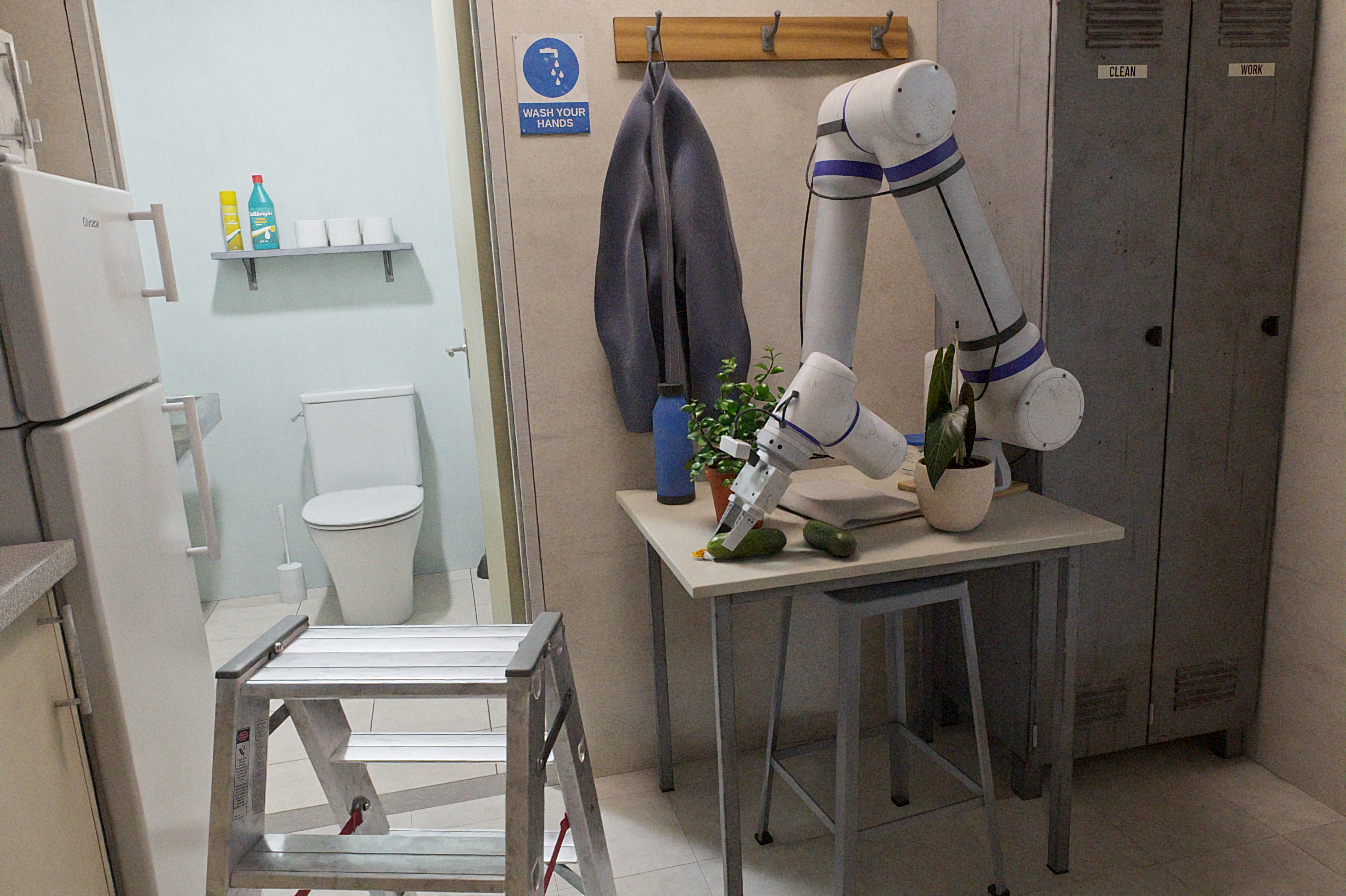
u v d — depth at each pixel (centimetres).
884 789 227.2
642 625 233.8
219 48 344.4
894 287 231.9
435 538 398.7
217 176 352.5
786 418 164.6
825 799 224.4
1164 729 221.3
